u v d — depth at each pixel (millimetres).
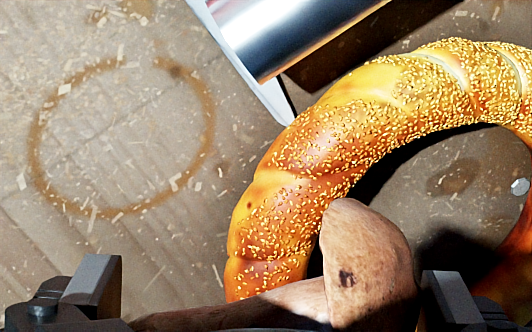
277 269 503
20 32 441
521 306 581
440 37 513
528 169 577
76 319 206
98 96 468
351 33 495
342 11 428
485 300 245
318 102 495
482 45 502
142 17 456
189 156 500
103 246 510
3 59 445
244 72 482
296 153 487
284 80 496
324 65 499
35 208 487
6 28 438
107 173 490
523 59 509
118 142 484
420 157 547
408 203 560
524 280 577
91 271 237
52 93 460
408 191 556
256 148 510
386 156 539
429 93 486
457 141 550
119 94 471
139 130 484
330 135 483
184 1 459
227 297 524
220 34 466
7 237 490
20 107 459
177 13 461
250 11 426
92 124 474
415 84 486
